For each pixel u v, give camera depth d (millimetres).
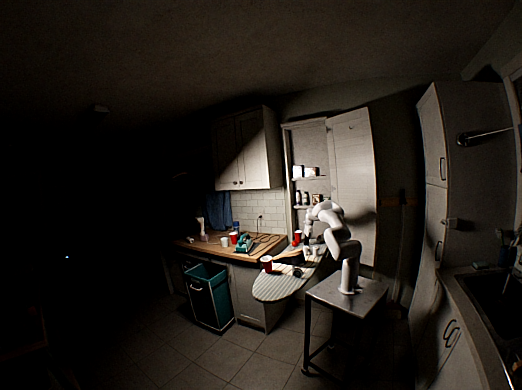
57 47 520
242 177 1886
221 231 2412
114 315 1731
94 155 3250
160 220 3008
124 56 871
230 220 2349
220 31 870
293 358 1278
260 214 2201
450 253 827
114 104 1480
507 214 589
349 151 1430
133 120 2036
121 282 2591
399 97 1366
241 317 1738
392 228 1531
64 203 2644
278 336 1583
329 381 970
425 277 1108
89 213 3118
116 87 1200
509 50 328
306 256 1462
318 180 1839
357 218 1429
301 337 1530
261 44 1040
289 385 996
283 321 1808
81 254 2860
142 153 2845
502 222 613
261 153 1757
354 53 1107
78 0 338
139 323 1684
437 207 1006
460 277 689
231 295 1763
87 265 2680
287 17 788
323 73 1455
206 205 2489
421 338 855
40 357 332
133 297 2208
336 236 980
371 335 1347
